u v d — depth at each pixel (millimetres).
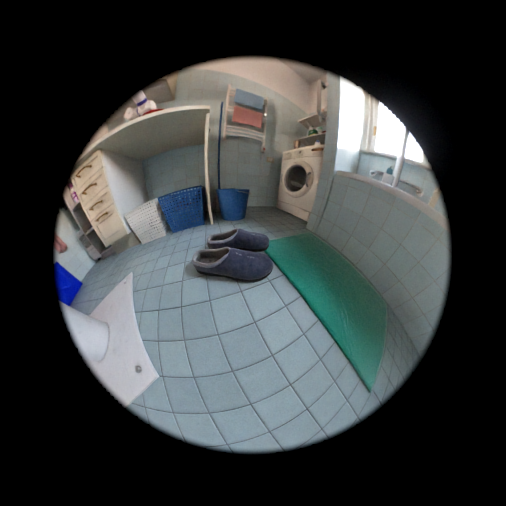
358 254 329
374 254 221
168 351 80
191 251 375
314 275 301
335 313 175
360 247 309
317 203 513
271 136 499
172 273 268
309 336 146
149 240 432
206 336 144
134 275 204
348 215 338
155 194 487
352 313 157
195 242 433
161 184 464
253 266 264
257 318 196
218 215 797
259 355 122
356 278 273
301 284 270
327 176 339
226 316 193
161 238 468
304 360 99
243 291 254
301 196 740
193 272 288
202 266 252
